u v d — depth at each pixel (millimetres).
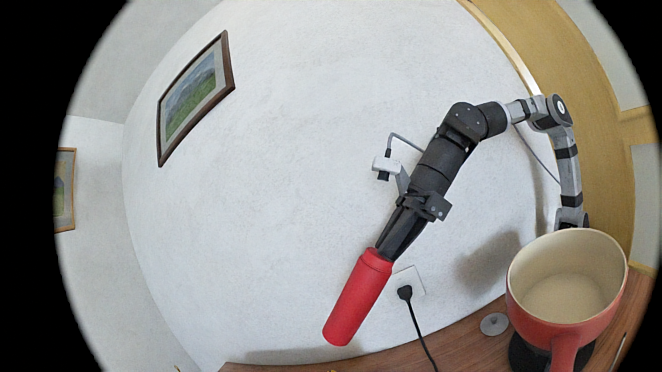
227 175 389
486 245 359
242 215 393
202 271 421
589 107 143
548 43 157
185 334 480
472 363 230
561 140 209
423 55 336
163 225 428
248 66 365
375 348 397
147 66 328
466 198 356
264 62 362
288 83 363
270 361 432
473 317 351
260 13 347
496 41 303
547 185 333
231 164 387
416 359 316
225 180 391
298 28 348
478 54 321
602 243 98
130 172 444
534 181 337
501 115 203
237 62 366
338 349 405
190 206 407
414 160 358
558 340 71
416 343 367
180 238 421
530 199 342
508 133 335
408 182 231
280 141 374
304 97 363
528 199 342
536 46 200
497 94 328
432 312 379
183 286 440
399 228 208
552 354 66
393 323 388
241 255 402
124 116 407
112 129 335
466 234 361
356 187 370
